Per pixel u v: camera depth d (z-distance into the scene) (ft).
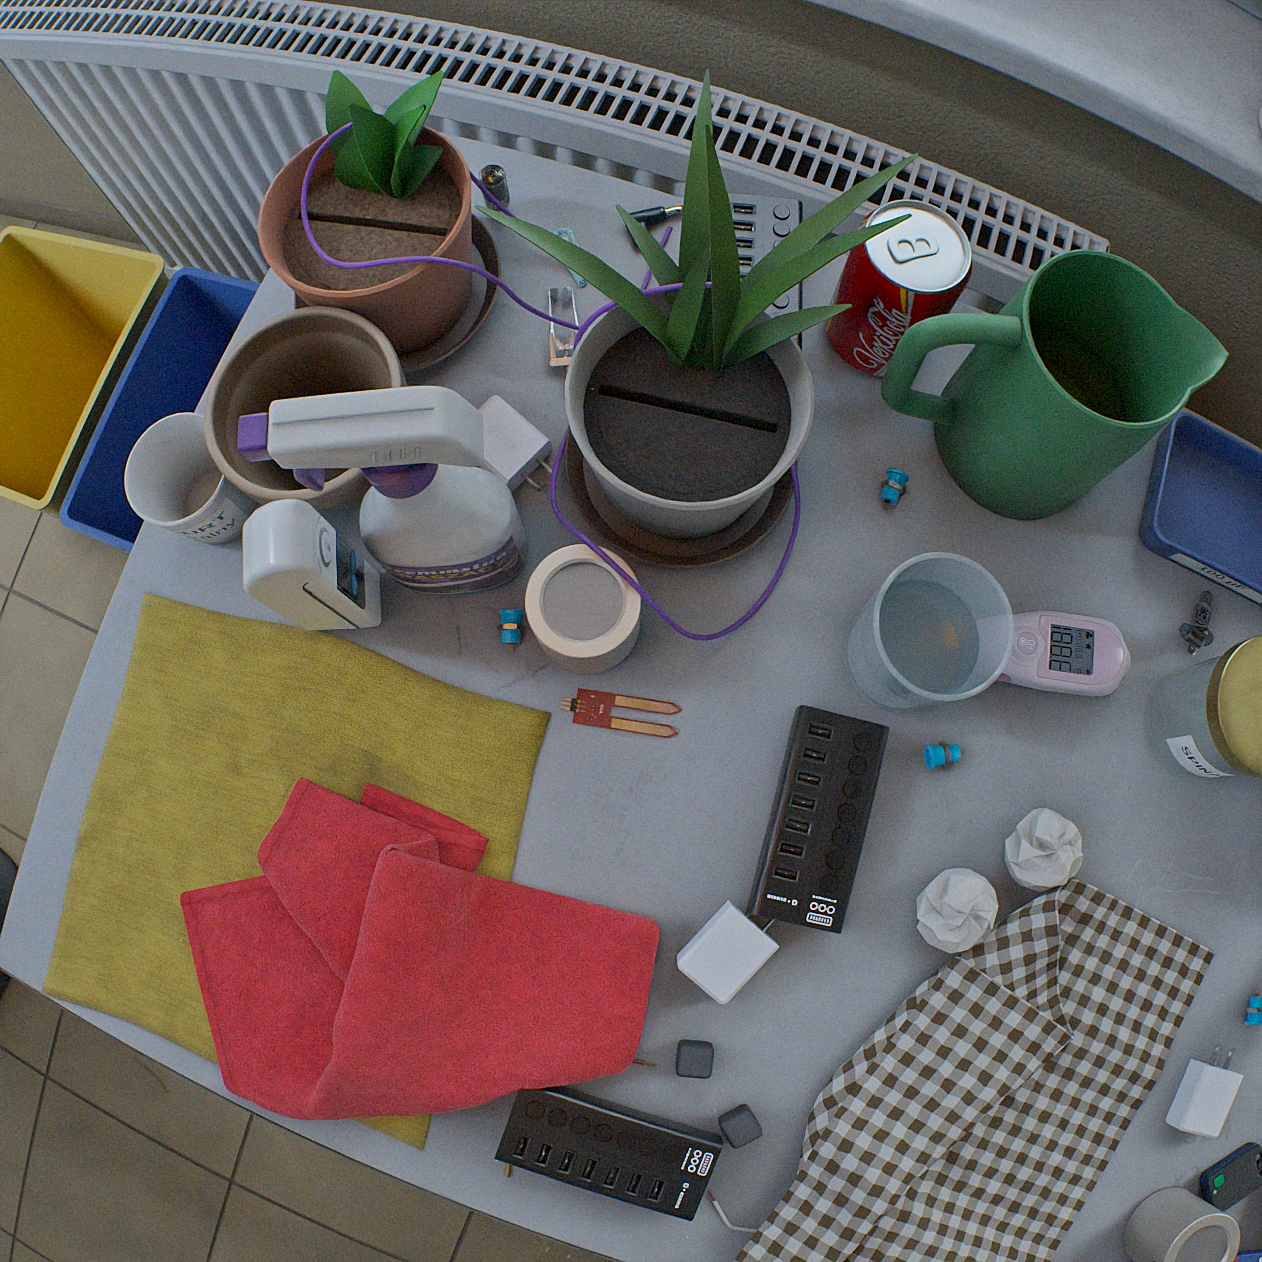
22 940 1.901
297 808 1.925
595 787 1.961
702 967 1.840
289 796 1.936
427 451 1.343
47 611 4.526
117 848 1.928
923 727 1.981
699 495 1.730
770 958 1.919
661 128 2.271
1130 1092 1.864
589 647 1.783
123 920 1.908
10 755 4.426
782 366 1.749
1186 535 2.028
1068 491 1.838
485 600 2.008
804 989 1.911
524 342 2.083
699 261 1.549
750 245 2.041
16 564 4.558
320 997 1.857
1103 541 2.036
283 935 1.893
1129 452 1.644
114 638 1.992
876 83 2.195
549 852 1.944
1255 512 2.038
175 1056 1.875
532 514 2.032
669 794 1.960
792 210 2.047
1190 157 1.756
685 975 1.913
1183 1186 1.843
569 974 1.876
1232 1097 1.797
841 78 2.226
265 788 1.951
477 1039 1.818
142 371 3.320
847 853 1.865
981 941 1.858
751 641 2.001
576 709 1.970
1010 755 1.974
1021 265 2.230
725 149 2.292
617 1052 1.827
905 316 1.780
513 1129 1.789
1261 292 2.250
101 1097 4.203
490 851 1.938
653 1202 1.767
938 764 1.940
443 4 2.390
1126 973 1.906
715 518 1.775
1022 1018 1.824
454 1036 1.811
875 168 2.262
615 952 1.876
